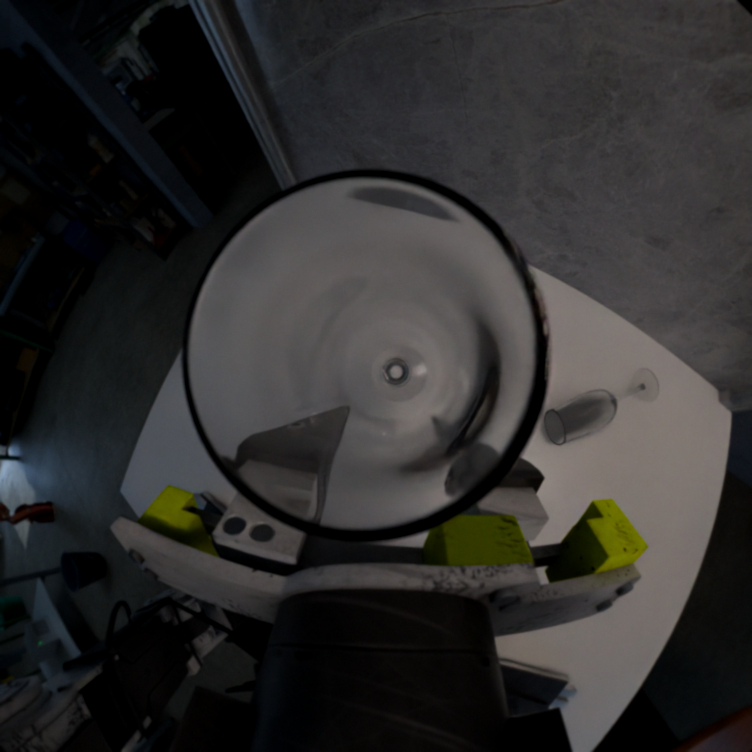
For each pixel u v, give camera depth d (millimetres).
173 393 457
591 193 224
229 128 2476
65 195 1311
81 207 1415
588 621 239
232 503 65
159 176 1200
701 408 280
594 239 280
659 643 183
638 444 301
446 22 124
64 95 482
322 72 227
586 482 307
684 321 255
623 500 284
